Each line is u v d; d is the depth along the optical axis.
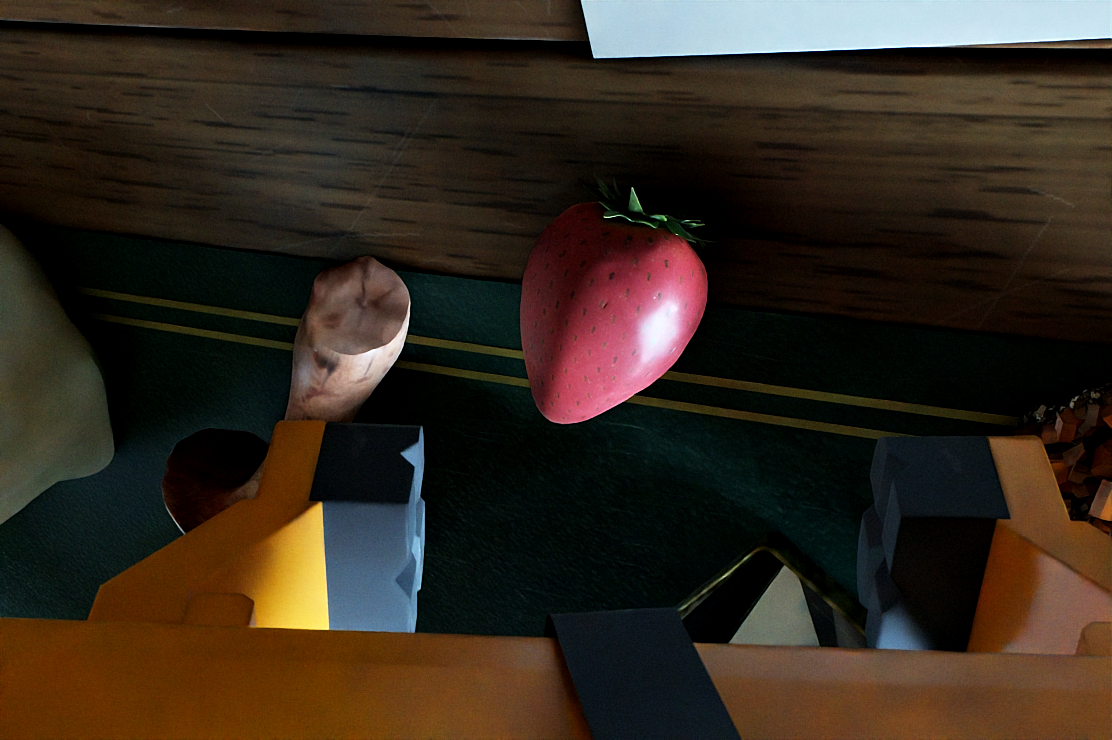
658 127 0.229
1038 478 0.169
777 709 0.130
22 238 0.319
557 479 0.283
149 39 0.270
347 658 0.136
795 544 0.264
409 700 0.132
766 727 0.129
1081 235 0.207
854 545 0.258
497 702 0.131
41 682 0.135
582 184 0.228
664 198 0.236
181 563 0.160
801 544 0.263
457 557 0.311
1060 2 0.191
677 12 0.216
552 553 0.296
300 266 0.283
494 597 0.313
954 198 0.213
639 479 0.273
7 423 0.314
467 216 0.257
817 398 0.243
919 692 0.131
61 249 0.315
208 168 0.281
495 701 0.132
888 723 0.128
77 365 0.321
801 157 0.221
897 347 0.231
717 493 0.266
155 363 0.322
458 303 0.269
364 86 0.252
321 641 0.139
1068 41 0.194
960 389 0.230
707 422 0.257
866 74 0.209
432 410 0.289
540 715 0.130
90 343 0.324
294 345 0.273
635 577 0.289
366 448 0.177
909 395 0.235
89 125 0.290
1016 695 0.130
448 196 0.257
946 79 0.204
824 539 0.260
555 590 0.302
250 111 0.267
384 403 0.294
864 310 0.230
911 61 0.205
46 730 0.131
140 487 0.353
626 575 0.290
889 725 0.128
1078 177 0.203
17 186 0.311
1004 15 0.195
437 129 0.250
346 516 0.171
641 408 0.263
